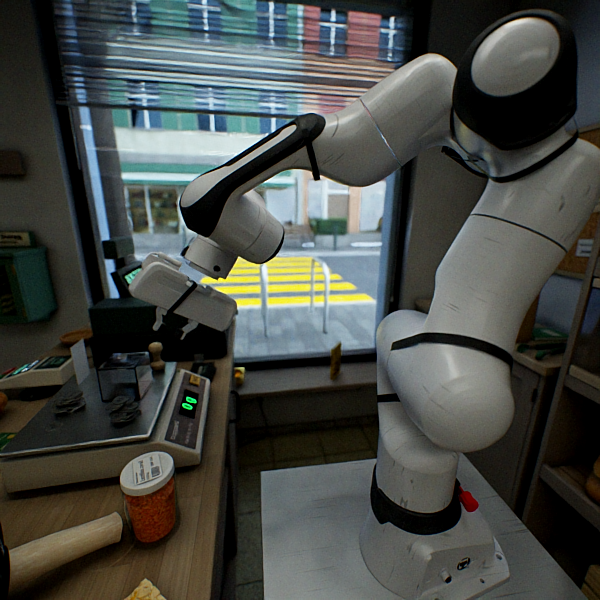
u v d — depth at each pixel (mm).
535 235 321
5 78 1321
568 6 1331
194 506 539
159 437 591
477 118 318
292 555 501
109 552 466
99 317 971
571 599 446
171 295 579
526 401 1175
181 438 618
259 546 1361
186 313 604
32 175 1430
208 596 414
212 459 641
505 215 334
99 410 635
